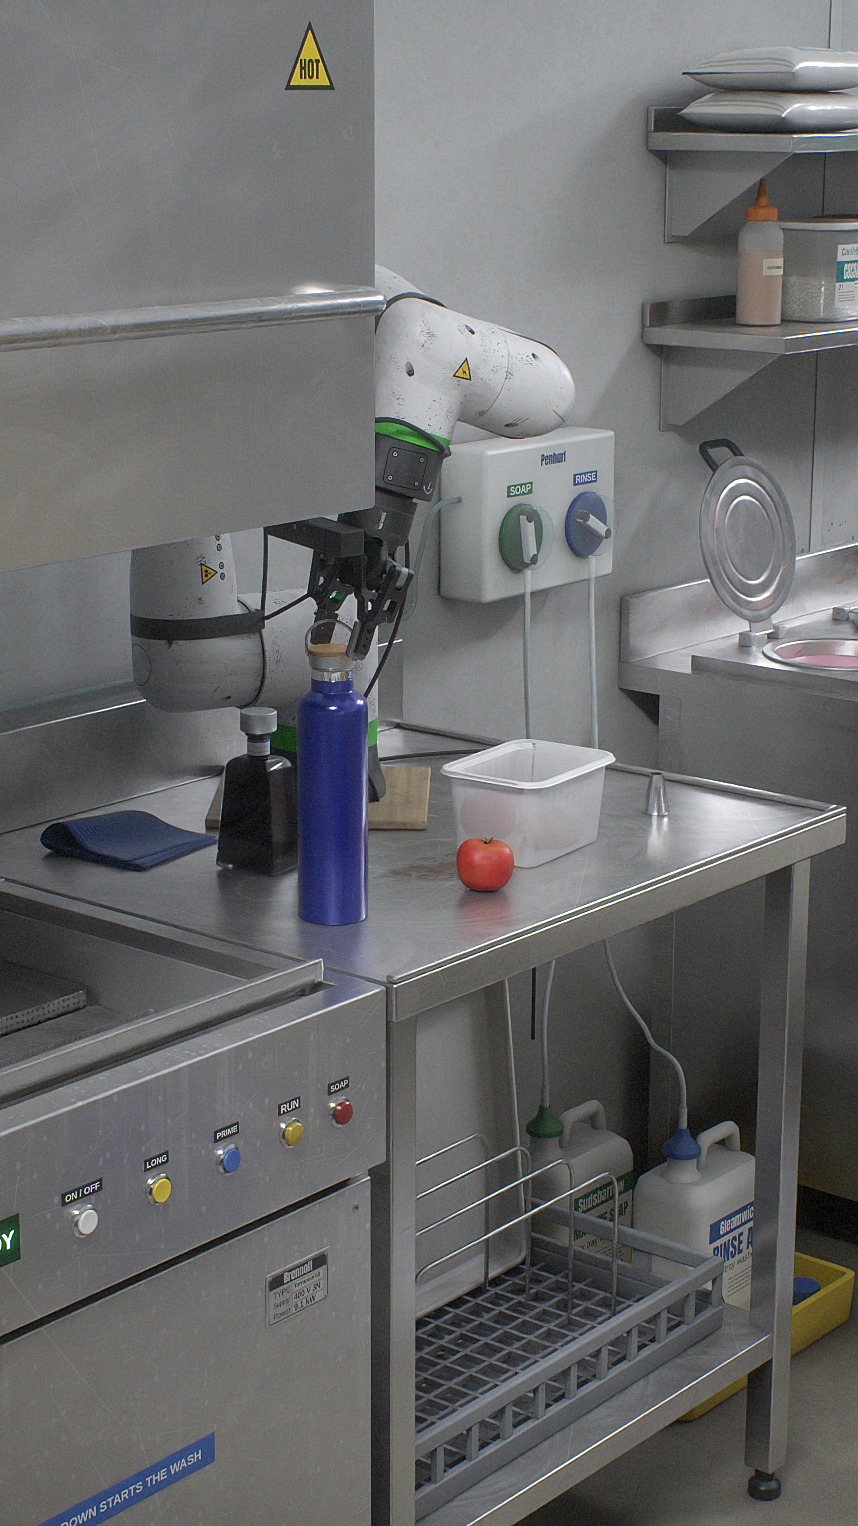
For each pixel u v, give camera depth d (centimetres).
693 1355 332.0
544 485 373.7
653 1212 376.8
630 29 386.5
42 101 212.8
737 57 386.5
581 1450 308.8
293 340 239.5
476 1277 348.0
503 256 372.3
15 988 290.9
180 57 223.5
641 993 428.7
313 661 276.0
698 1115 417.5
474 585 368.0
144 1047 249.3
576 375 389.6
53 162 214.7
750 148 382.6
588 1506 342.7
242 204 231.9
